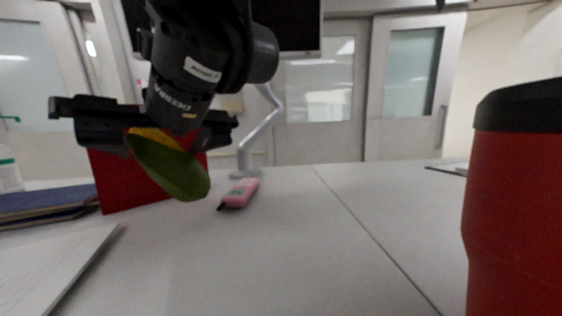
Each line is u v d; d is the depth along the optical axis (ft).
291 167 2.082
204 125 0.800
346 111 6.506
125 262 0.749
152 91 0.548
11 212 1.070
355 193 1.286
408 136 6.575
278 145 6.579
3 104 5.734
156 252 0.790
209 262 0.711
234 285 0.608
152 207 1.223
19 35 5.436
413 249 0.740
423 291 0.573
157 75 0.505
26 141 5.897
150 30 1.440
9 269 0.727
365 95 6.387
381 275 0.625
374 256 0.706
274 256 0.721
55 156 6.011
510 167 0.295
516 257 0.300
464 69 10.732
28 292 0.618
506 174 0.300
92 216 1.158
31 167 6.044
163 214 1.116
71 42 5.454
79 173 6.139
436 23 5.929
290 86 6.255
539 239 0.277
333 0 5.480
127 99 5.848
